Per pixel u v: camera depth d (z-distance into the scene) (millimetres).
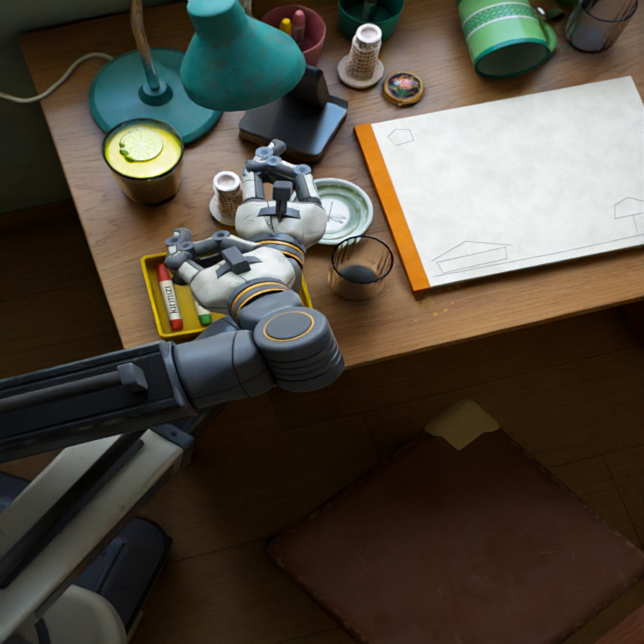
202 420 1250
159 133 1466
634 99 1615
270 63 1217
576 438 2246
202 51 1212
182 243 1279
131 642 2114
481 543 1771
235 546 2167
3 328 2258
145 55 1471
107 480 1197
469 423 1819
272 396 2244
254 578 2153
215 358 1109
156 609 2131
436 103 1619
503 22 1558
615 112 1609
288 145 1544
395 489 1788
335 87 1619
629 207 1572
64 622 1291
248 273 1201
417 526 1774
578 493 2218
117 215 1557
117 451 1184
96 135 1586
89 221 1553
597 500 2216
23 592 1146
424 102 1619
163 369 1110
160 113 1571
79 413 1109
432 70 1632
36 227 2315
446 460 1803
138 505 1224
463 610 1744
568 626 1747
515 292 1551
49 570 1157
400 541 1767
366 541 1765
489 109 1602
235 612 2135
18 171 2067
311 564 1753
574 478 2226
